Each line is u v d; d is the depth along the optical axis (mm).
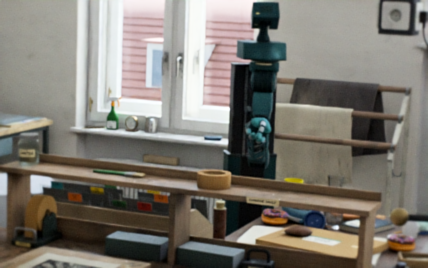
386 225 3919
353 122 5732
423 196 5982
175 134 6534
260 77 4414
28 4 6710
